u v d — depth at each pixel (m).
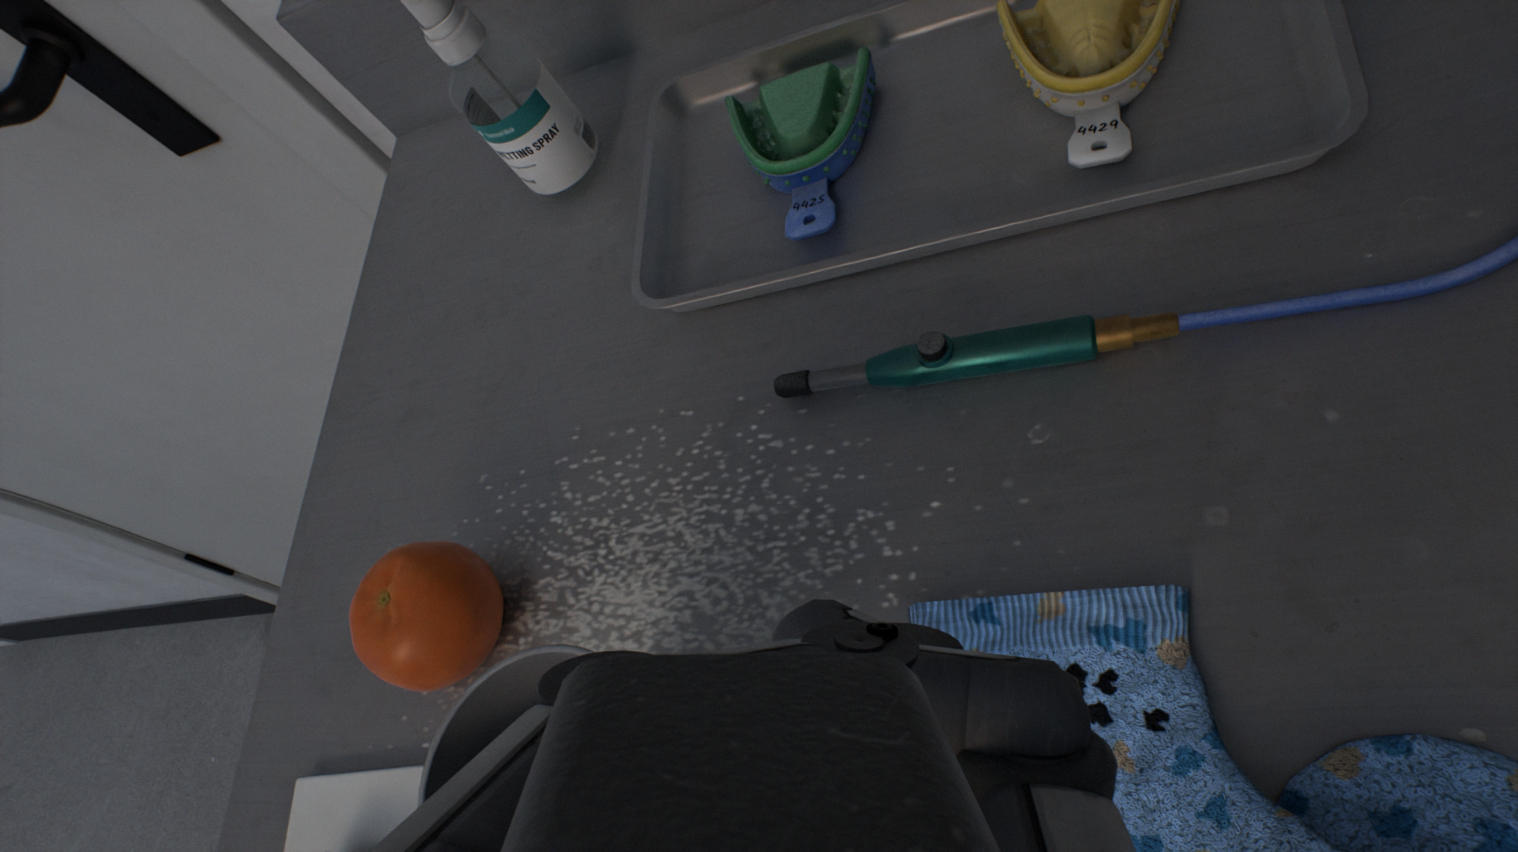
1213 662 0.290
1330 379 0.309
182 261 0.788
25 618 1.946
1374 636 0.274
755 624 0.360
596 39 0.535
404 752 0.405
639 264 0.439
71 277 0.815
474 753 0.288
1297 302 0.315
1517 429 0.281
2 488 1.281
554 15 0.521
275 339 0.899
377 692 0.426
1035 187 0.386
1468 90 0.330
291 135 0.630
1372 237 0.322
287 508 1.311
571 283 0.484
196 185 0.699
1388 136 0.334
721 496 0.391
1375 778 0.252
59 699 1.977
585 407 0.444
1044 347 0.341
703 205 0.463
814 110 0.426
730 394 0.411
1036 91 0.394
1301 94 0.353
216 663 1.820
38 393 1.019
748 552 0.375
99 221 0.743
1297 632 0.283
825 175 0.424
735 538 0.380
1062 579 0.319
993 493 0.342
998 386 0.358
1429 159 0.325
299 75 0.596
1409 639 0.270
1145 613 0.295
